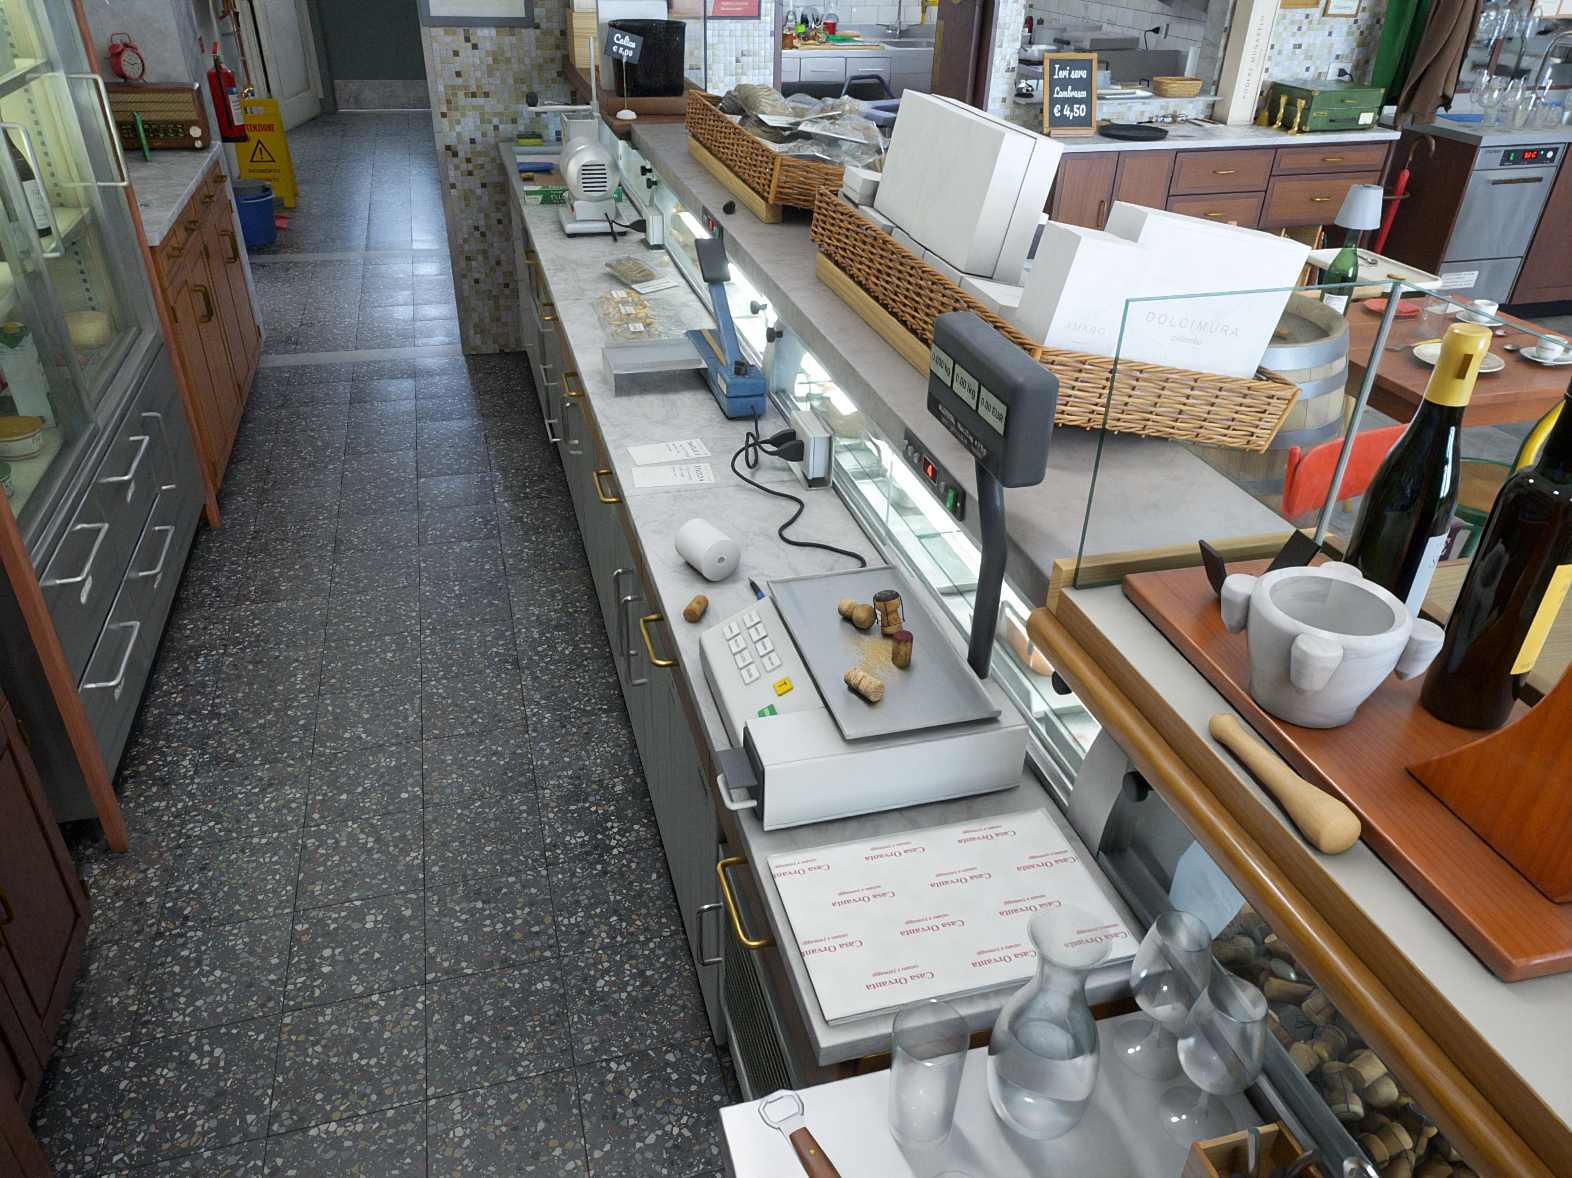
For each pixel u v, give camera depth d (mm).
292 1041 2069
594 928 2304
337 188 7726
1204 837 903
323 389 4701
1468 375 888
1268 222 5326
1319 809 809
